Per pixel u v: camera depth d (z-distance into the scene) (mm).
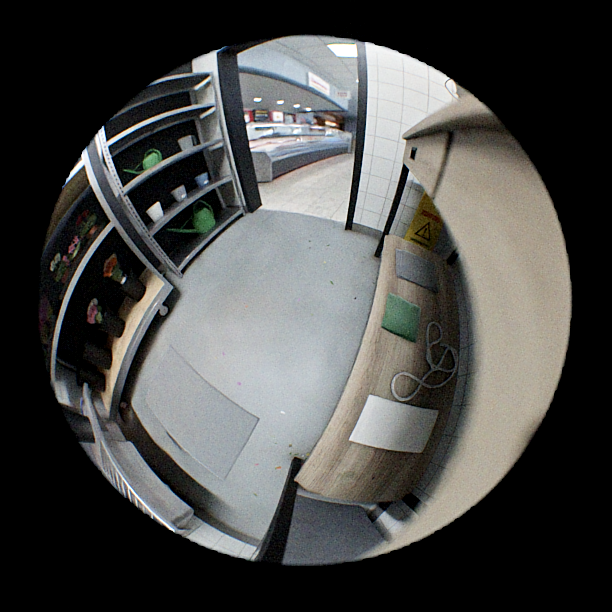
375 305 632
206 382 669
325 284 968
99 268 424
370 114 375
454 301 615
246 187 1254
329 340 788
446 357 476
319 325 833
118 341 551
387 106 272
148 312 682
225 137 735
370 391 459
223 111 464
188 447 434
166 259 875
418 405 399
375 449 336
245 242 1237
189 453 411
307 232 1257
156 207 653
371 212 1012
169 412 535
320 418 588
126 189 309
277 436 542
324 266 1046
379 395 447
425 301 627
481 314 52
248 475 400
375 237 1181
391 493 188
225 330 834
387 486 219
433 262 765
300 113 3703
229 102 394
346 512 197
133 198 507
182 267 1057
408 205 806
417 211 759
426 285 660
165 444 402
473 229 64
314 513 196
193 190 991
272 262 1087
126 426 340
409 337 527
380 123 407
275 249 1159
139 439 334
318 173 2365
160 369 679
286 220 1380
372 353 530
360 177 814
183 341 796
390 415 393
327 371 707
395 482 223
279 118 3148
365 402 440
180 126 404
